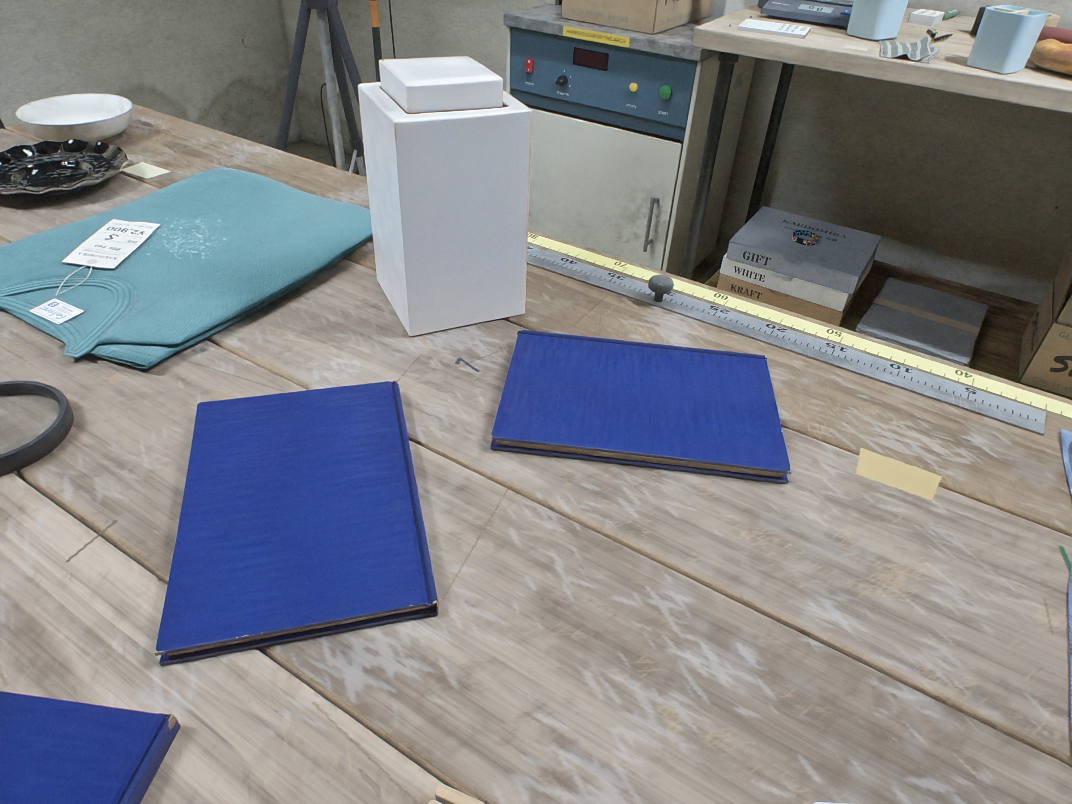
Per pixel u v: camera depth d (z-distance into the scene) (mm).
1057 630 376
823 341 584
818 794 305
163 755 301
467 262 547
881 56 1432
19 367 512
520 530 413
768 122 2273
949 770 315
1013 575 404
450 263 541
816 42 1518
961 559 411
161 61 2758
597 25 1948
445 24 2718
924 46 1442
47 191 705
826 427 500
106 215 683
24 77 2396
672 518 426
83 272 607
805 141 2243
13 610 357
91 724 302
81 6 2462
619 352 541
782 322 608
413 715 324
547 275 655
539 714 327
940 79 1394
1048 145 1921
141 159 830
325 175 817
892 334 1822
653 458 458
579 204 2223
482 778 304
